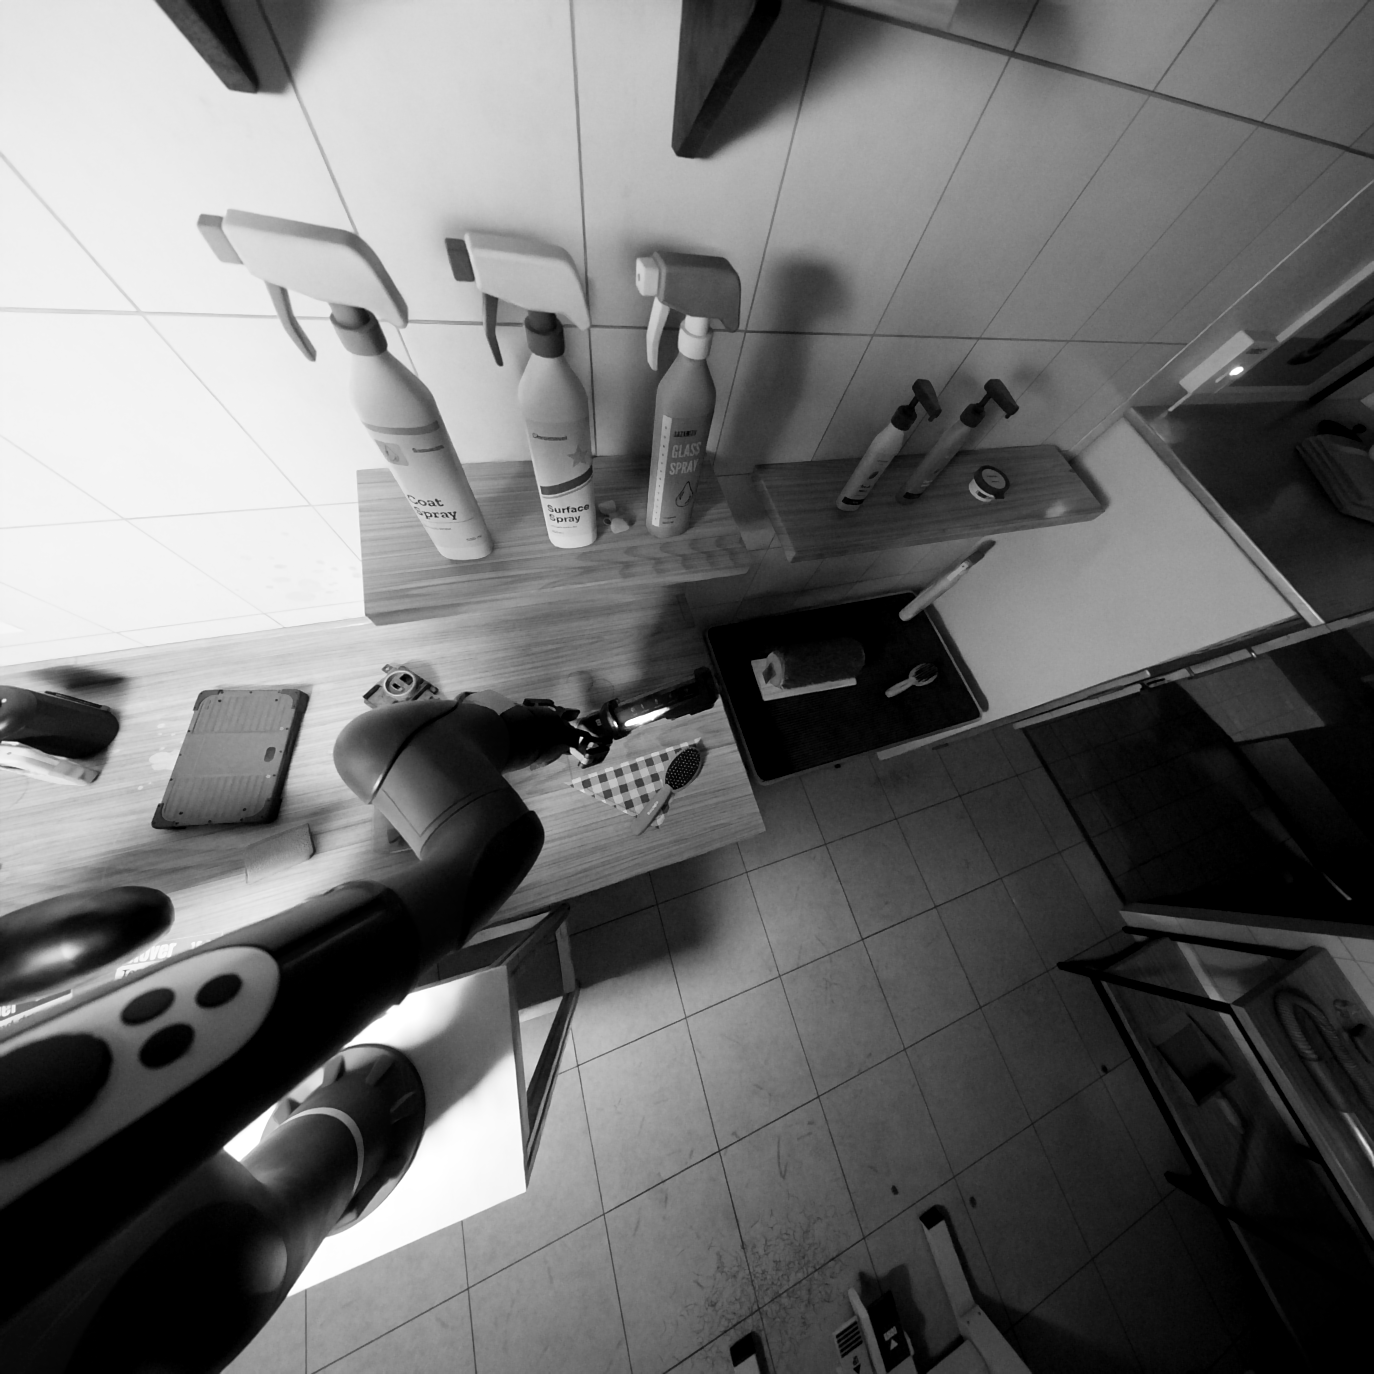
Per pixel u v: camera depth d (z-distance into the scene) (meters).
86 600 0.550
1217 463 0.781
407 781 0.292
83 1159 0.124
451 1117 0.571
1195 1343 1.323
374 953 0.198
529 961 0.784
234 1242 0.298
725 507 0.578
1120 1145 1.492
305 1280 0.497
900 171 0.390
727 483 0.691
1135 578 0.859
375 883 0.222
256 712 0.678
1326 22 0.381
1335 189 0.529
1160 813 2.064
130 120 0.261
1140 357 0.699
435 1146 0.558
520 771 0.736
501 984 0.635
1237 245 0.561
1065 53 0.351
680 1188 1.241
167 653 0.654
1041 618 1.044
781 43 0.305
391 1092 0.560
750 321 0.472
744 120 0.334
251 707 0.679
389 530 0.472
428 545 0.473
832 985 1.516
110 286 0.318
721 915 1.536
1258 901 1.977
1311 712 2.548
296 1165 0.410
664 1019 1.387
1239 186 0.491
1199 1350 1.319
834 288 0.466
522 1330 1.085
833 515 0.655
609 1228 1.183
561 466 0.398
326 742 0.697
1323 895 2.057
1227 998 1.548
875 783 1.844
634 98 0.308
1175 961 1.615
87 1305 0.246
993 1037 1.548
